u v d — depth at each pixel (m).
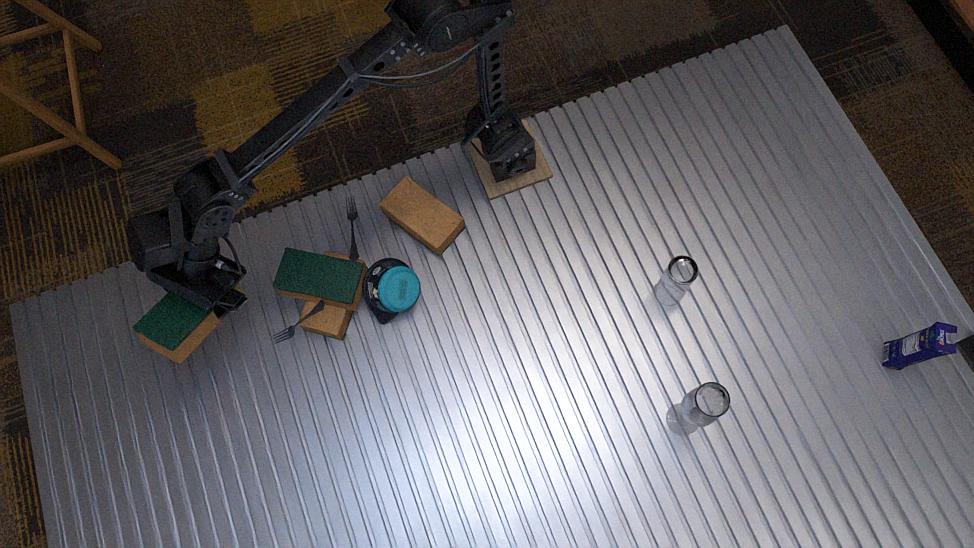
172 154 2.396
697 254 1.400
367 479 1.277
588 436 1.301
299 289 1.303
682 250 1.404
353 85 0.960
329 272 1.313
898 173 2.286
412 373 1.351
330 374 1.344
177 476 1.289
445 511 1.254
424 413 1.325
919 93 2.383
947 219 2.227
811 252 1.405
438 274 1.404
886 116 2.357
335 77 0.955
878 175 1.445
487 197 1.462
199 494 1.277
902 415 1.283
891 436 1.272
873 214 1.417
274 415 1.321
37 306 1.409
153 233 0.984
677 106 1.522
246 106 2.450
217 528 1.256
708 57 1.553
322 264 1.318
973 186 2.262
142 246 0.968
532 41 2.502
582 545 1.228
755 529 1.227
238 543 1.258
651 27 2.506
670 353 1.336
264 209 2.316
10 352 2.180
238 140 2.406
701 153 1.488
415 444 1.296
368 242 1.432
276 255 1.429
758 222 1.432
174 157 2.392
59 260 2.279
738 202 1.435
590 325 1.359
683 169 1.464
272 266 1.421
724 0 2.535
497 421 1.304
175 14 2.594
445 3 0.916
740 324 1.363
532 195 1.455
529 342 1.364
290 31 2.551
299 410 1.323
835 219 1.416
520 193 1.459
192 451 1.307
